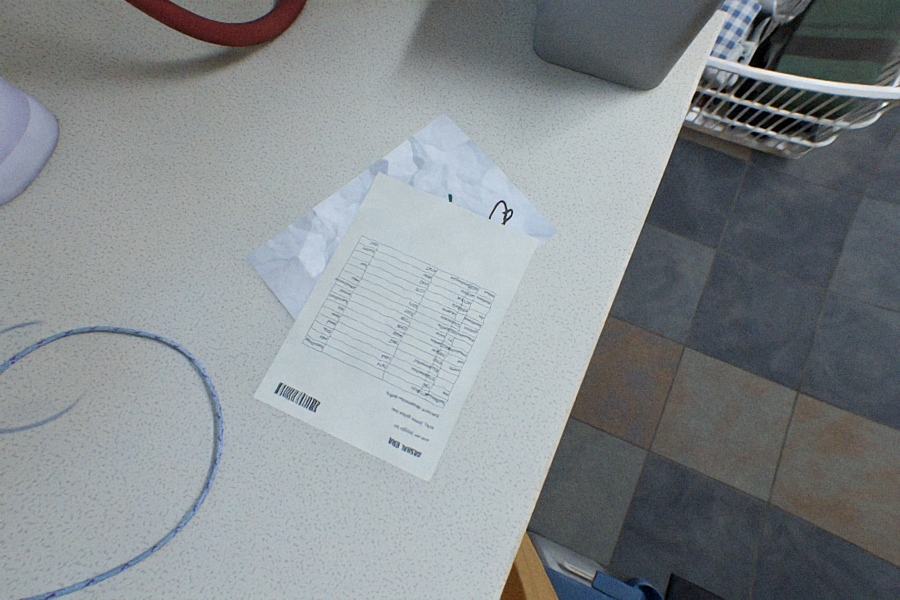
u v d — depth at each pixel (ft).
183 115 1.337
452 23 1.397
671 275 4.255
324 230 1.247
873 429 3.938
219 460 1.110
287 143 1.312
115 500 1.104
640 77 1.273
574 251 1.228
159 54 1.383
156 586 1.063
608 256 1.223
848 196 4.404
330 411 1.139
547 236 1.234
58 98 1.348
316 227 1.250
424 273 1.214
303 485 1.105
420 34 1.389
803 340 4.105
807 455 3.891
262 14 1.413
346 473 1.109
